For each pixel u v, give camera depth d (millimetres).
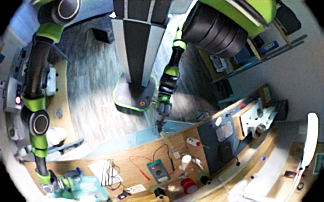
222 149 547
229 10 87
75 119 1097
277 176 237
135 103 1120
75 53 1237
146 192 419
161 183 456
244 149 655
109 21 1136
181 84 1593
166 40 1706
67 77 1149
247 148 668
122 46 489
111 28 1144
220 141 573
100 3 1092
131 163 448
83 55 1276
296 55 387
